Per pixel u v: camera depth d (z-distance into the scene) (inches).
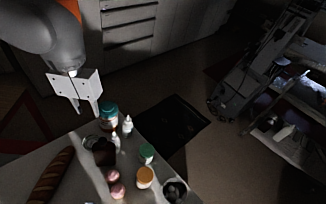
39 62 64.12
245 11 170.99
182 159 70.43
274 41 63.74
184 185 30.98
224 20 144.24
